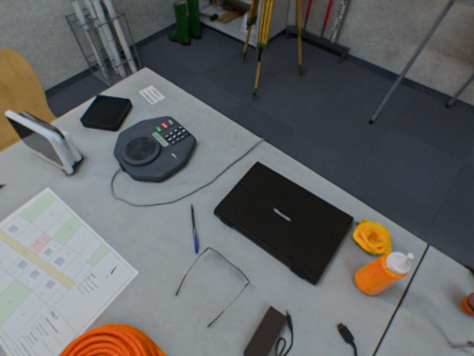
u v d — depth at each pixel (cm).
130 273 67.4
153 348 56.6
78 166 86.1
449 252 144.3
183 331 60.2
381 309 62.2
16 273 67.6
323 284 65.4
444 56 192.3
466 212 157.3
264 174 80.5
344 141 188.5
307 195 76.4
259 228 71.0
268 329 58.3
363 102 210.7
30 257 69.8
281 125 197.6
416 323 60.5
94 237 72.7
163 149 85.7
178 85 224.5
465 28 175.5
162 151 85.2
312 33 246.9
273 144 187.6
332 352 57.7
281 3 234.6
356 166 176.5
